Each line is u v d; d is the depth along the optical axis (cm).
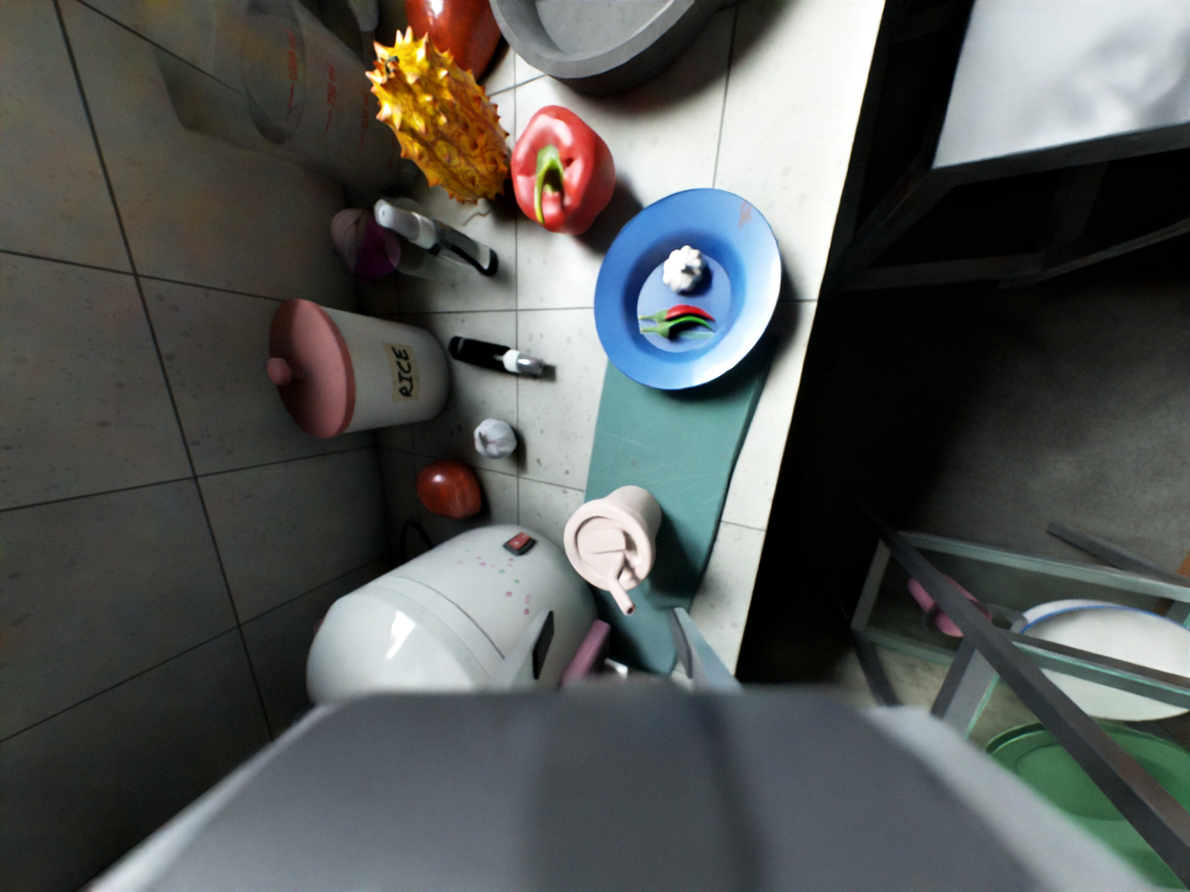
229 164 33.9
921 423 83.4
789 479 99.2
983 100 29.9
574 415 36.2
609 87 25.7
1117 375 68.4
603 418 34.5
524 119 31.2
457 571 30.3
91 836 32.7
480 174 28.1
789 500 100.5
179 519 34.7
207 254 33.5
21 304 25.4
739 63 23.8
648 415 32.3
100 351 28.8
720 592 33.5
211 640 38.5
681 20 21.2
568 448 37.5
